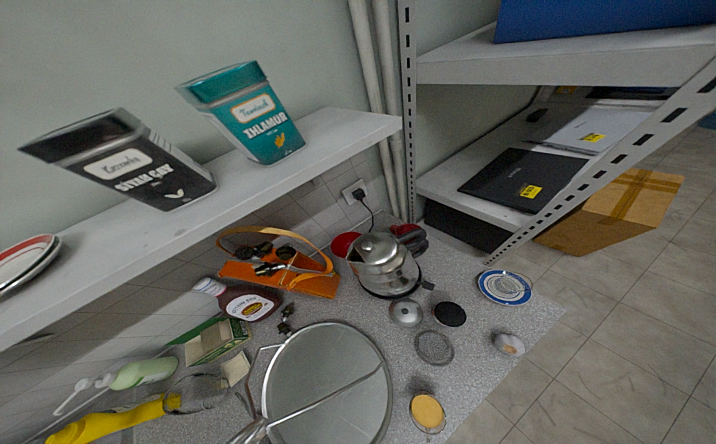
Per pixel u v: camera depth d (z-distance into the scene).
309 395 0.445
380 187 0.689
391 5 0.334
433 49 0.439
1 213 0.244
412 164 0.638
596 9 0.247
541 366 0.971
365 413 0.405
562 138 0.692
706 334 0.915
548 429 0.842
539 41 0.298
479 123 0.787
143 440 0.465
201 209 0.232
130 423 0.423
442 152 0.773
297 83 0.332
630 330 0.982
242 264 0.400
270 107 0.218
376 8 0.302
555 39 0.288
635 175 1.037
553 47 0.269
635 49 0.214
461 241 0.980
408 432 0.376
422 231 0.388
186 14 0.224
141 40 0.219
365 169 0.567
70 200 0.271
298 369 0.484
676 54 0.199
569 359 0.965
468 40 0.401
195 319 0.583
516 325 0.445
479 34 0.413
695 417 0.779
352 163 0.521
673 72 0.208
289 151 0.264
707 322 0.939
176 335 0.583
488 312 0.473
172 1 0.213
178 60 0.243
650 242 1.214
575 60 0.246
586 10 0.252
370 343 0.473
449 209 0.820
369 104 0.440
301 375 0.474
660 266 1.124
